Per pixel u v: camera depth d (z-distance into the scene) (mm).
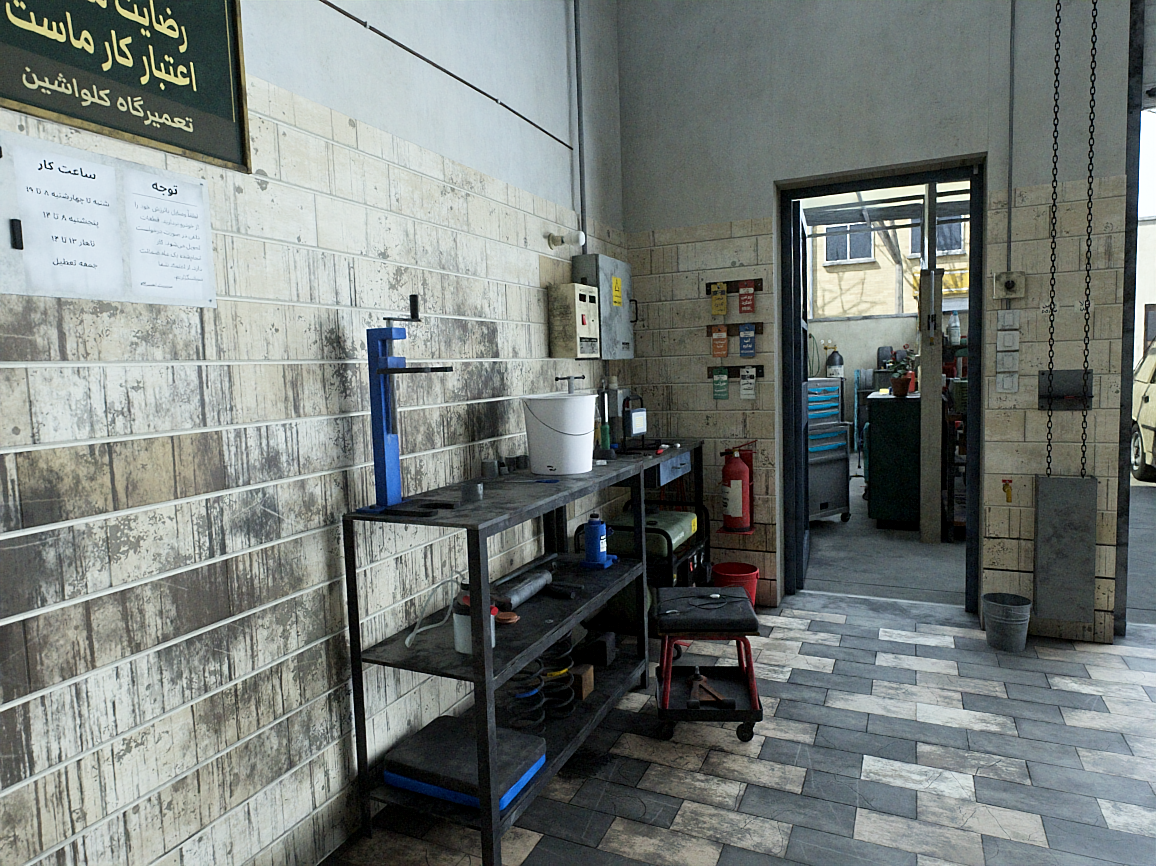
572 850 1850
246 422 1627
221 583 1570
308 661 1797
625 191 3772
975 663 2883
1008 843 1820
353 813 1944
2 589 1192
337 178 1880
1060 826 1878
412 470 2167
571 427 2403
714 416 3656
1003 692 2629
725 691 2525
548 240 2958
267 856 1686
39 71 1234
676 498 3782
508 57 2706
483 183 2516
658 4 3610
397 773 1946
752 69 3446
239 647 1613
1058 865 1736
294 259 1751
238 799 1612
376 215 2017
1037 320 3029
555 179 3064
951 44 3089
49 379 1256
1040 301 3019
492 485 2252
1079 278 2954
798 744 2322
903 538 4892
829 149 3333
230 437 1589
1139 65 2909
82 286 1300
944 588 3819
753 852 1819
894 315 9492
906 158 3201
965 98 3085
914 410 5017
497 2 2633
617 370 3661
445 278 2315
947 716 2469
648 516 3346
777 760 2233
